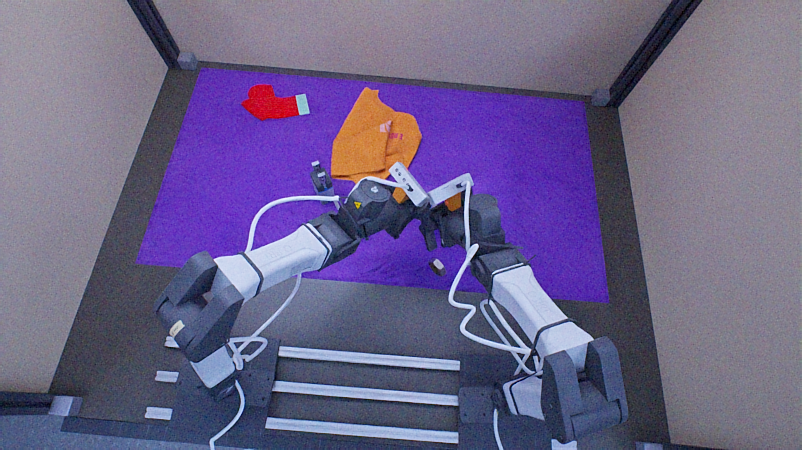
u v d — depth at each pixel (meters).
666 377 0.955
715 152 0.863
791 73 0.700
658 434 0.926
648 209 1.082
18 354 0.821
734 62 0.829
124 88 1.072
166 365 0.936
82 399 0.898
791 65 0.701
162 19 1.142
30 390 0.856
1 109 0.743
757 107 0.766
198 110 1.207
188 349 0.555
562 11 1.036
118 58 1.039
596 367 0.542
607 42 1.110
